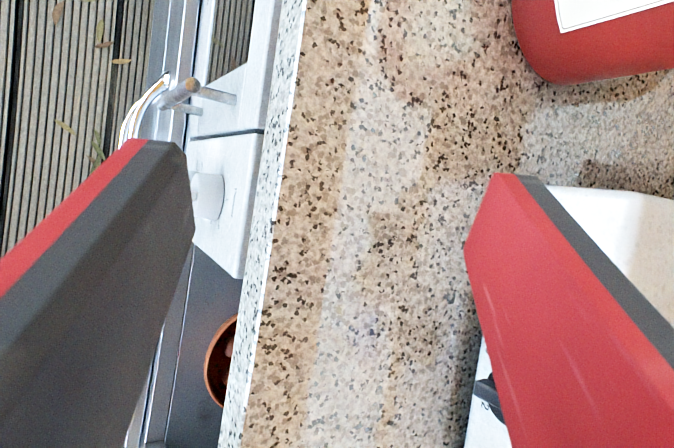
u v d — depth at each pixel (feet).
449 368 0.904
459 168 0.847
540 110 0.930
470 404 0.947
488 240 0.261
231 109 1.266
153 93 1.956
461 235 0.872
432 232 0.836
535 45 0.845
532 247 0.211
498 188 0.254
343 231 0.742
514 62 0.876
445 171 0.831
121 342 0.181
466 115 0.837
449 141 0.826
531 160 0.938
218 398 1.939
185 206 0.254
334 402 0.780
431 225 0.832
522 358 0.213
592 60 0.802
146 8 3.176
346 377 0.785
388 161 0.767
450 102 0.814
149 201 0.201
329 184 0.718
